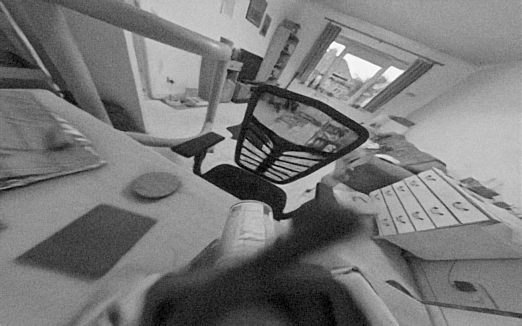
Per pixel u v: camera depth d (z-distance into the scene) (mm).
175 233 249
